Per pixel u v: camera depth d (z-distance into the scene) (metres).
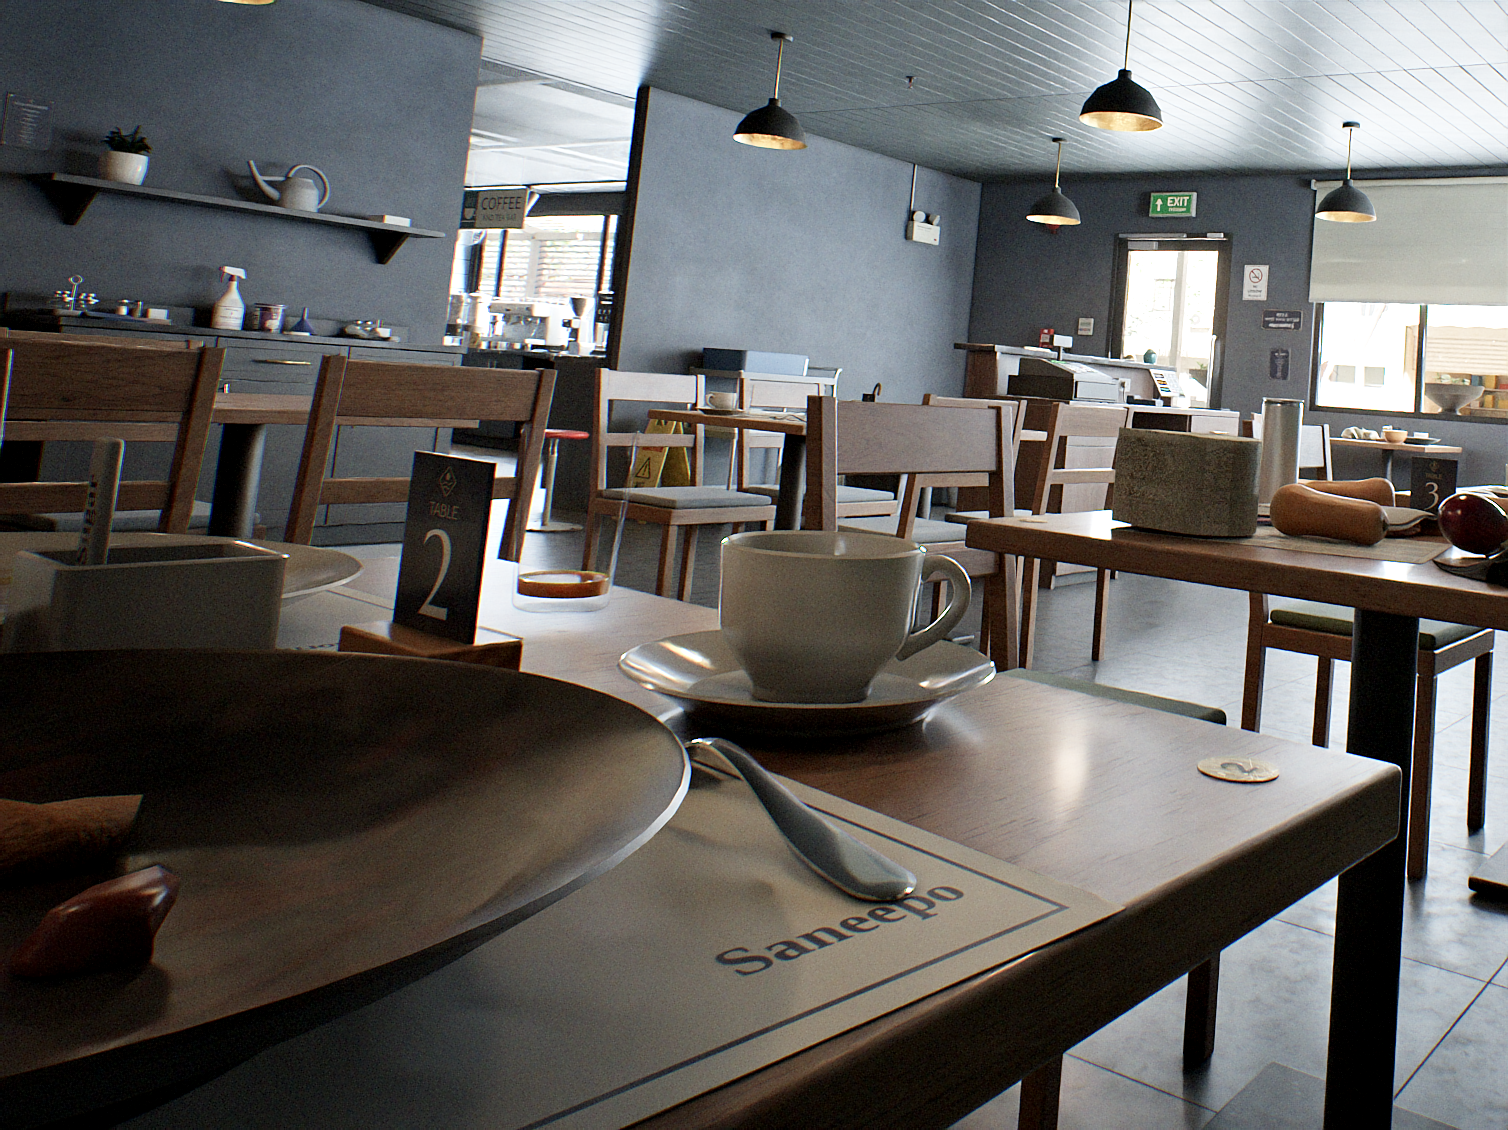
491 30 6.395
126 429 3.118
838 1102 0.260
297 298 5.815
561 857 0.272
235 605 0.446
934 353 9.588
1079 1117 1.564
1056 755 0.493
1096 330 9.326
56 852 0.281
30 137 4.983
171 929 0.260
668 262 7.536
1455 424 7.903
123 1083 0.179
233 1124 0.224
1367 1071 1.388
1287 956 2.071
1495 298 7.855
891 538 0.580
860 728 0.499
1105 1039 1.759
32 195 4.993
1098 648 4.286
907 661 0.592
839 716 0.480
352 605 0.674
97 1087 0.175
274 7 5.715
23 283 4.974
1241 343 8.717
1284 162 8.279
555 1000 0.276
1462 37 5.321
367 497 2.268
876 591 0.517
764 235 8.159
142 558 0.461
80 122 5.120
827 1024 0.274
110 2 5.198
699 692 0.526
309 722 0.366
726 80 7.118
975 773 0.462
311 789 0.337
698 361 7.733
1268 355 8.603
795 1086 0.252
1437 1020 1.887
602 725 0.351
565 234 17.972
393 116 6.167
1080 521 1.422
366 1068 0.244
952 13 5.519
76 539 0.673
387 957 0.236
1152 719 0.560
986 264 9.915
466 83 6.474
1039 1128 1.384
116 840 0.292
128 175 5.107
